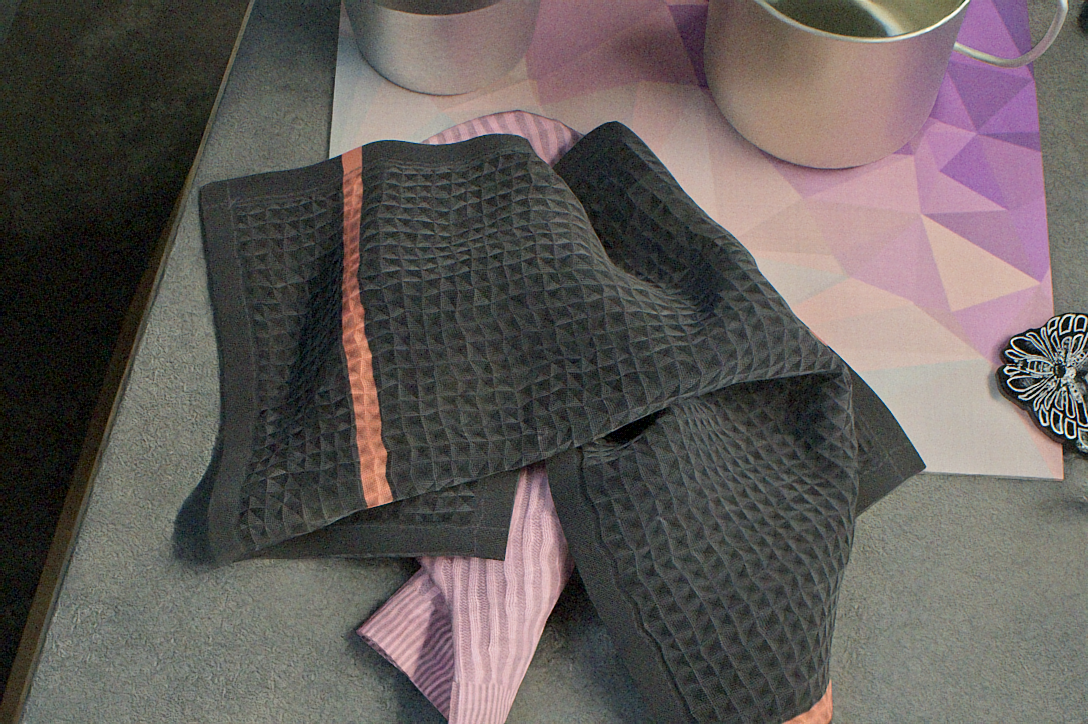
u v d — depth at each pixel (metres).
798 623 0.636
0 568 1.601
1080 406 0.667
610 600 0.642
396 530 0.659
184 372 0.696
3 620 1.591
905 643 0.659
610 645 0.665
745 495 0.652
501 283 0.658
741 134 0.695
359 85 0.717
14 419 1.631
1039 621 0.658
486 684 0.643
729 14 0.642
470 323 0.659
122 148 1.685
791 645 0.635
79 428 1.626
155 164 1.680
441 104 0.713
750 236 0.694
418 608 0.660
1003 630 0.658
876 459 0.670
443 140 0.704
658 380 0.634
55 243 1.667
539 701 0.662
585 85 0.712
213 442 0.689
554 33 0.718
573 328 0.648
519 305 0.655
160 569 0.680
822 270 0.690
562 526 0.647
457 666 0.641
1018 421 0.673
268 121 0.718
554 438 0.646
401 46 0.681
